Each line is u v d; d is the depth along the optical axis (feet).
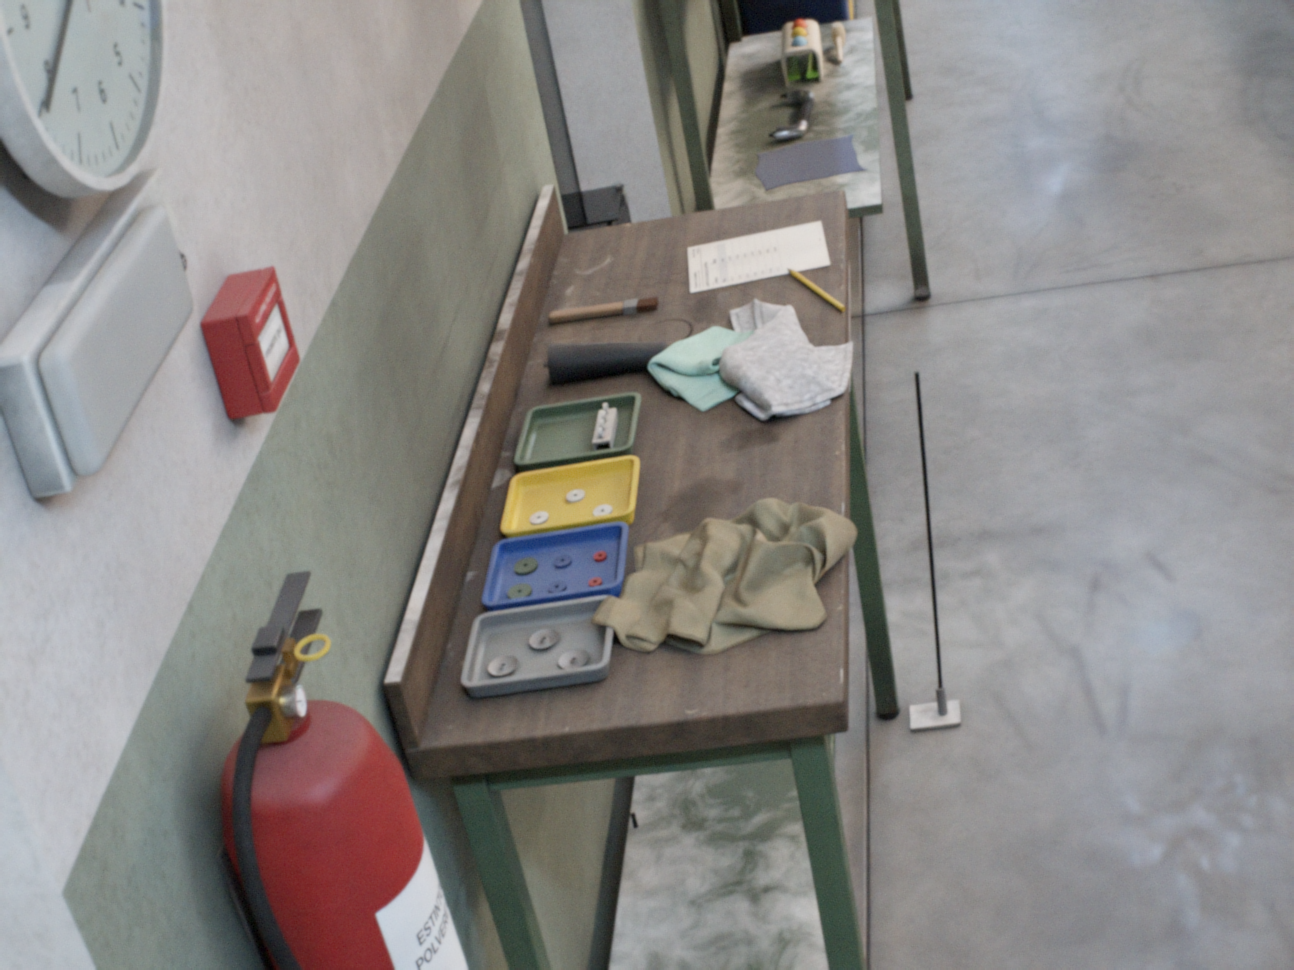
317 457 6.044
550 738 6.397
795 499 7.283
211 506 5.142
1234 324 13.766
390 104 7.240
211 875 4.841
